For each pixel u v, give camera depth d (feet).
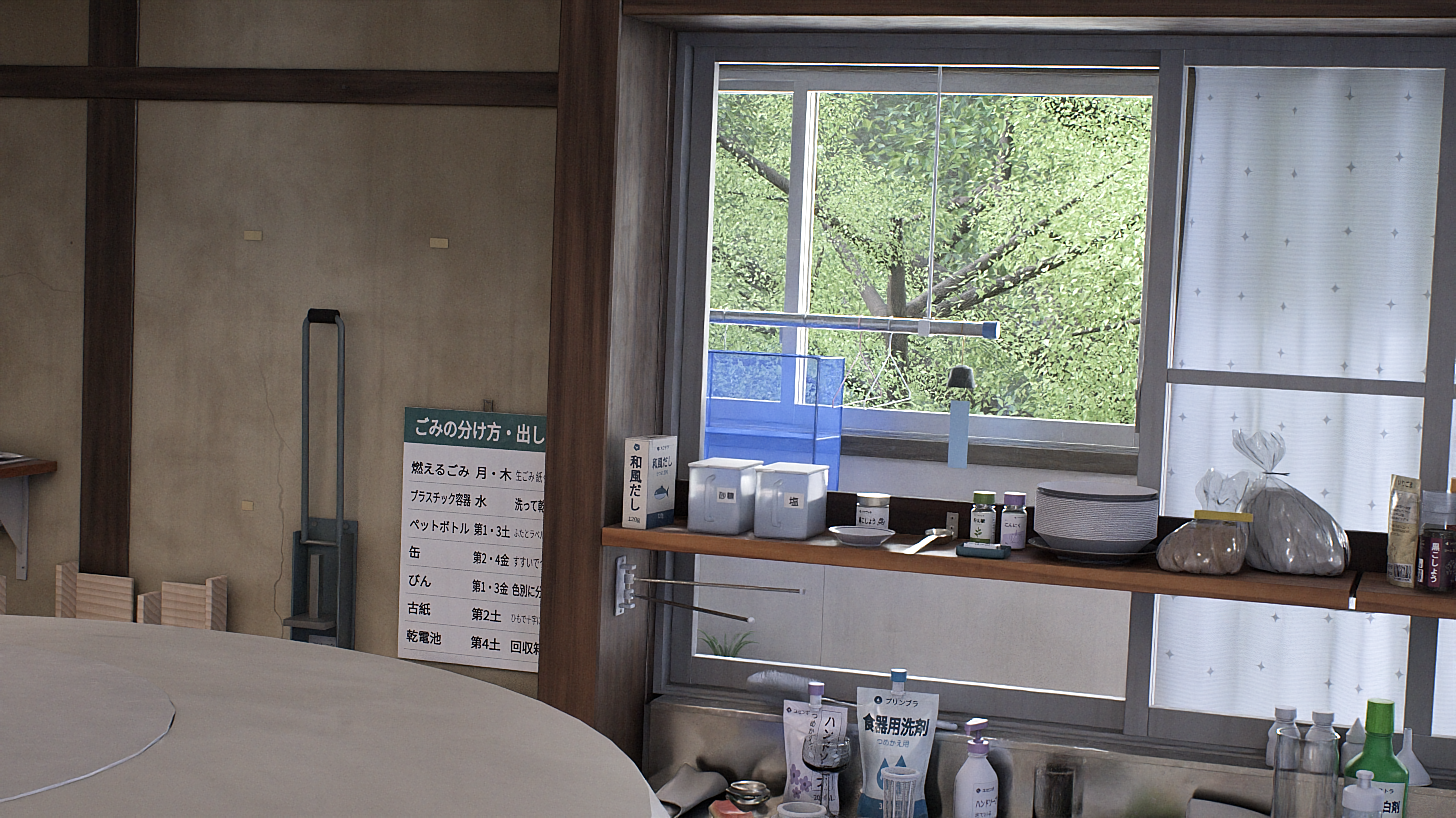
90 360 13.112
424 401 12.432
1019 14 10.492
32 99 13.158
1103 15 10.367
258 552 12.836
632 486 11.320
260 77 12.624
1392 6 9.943
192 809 1.381
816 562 10.962
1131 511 10.584
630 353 11.560
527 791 1.543
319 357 12.632
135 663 1.806
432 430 12.391
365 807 1.440
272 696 1.730
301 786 1.464
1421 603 10.038
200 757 1.494
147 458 13.043
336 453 12.632
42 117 13.143
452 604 12.412
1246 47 10.961
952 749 11.447
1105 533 10.567
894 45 11.539
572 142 11.270
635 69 11.376
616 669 11.650
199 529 12.956
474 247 12.277
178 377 12.942
